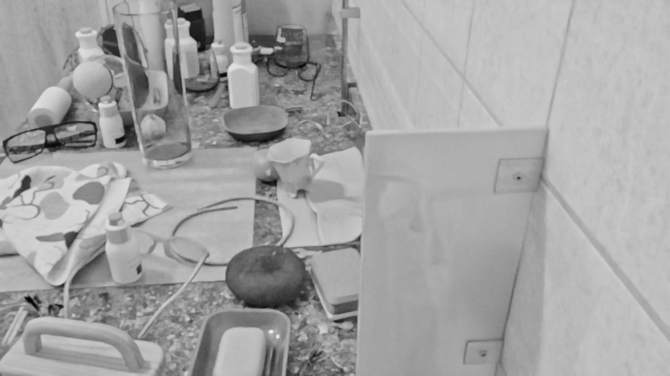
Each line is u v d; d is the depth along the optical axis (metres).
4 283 0.698
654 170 0.228
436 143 0.315
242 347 0.582
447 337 0.392
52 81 2.226
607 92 0.259
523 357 0.365
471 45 0.442
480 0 0.418
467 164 0.323
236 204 0.845
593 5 0.268
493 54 0.397
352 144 1.033
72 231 0.761
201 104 1.181
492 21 0.396
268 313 0.634
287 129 1.083
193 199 0.866
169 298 0.681
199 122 1.106
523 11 0.345
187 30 1.261
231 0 1.258
